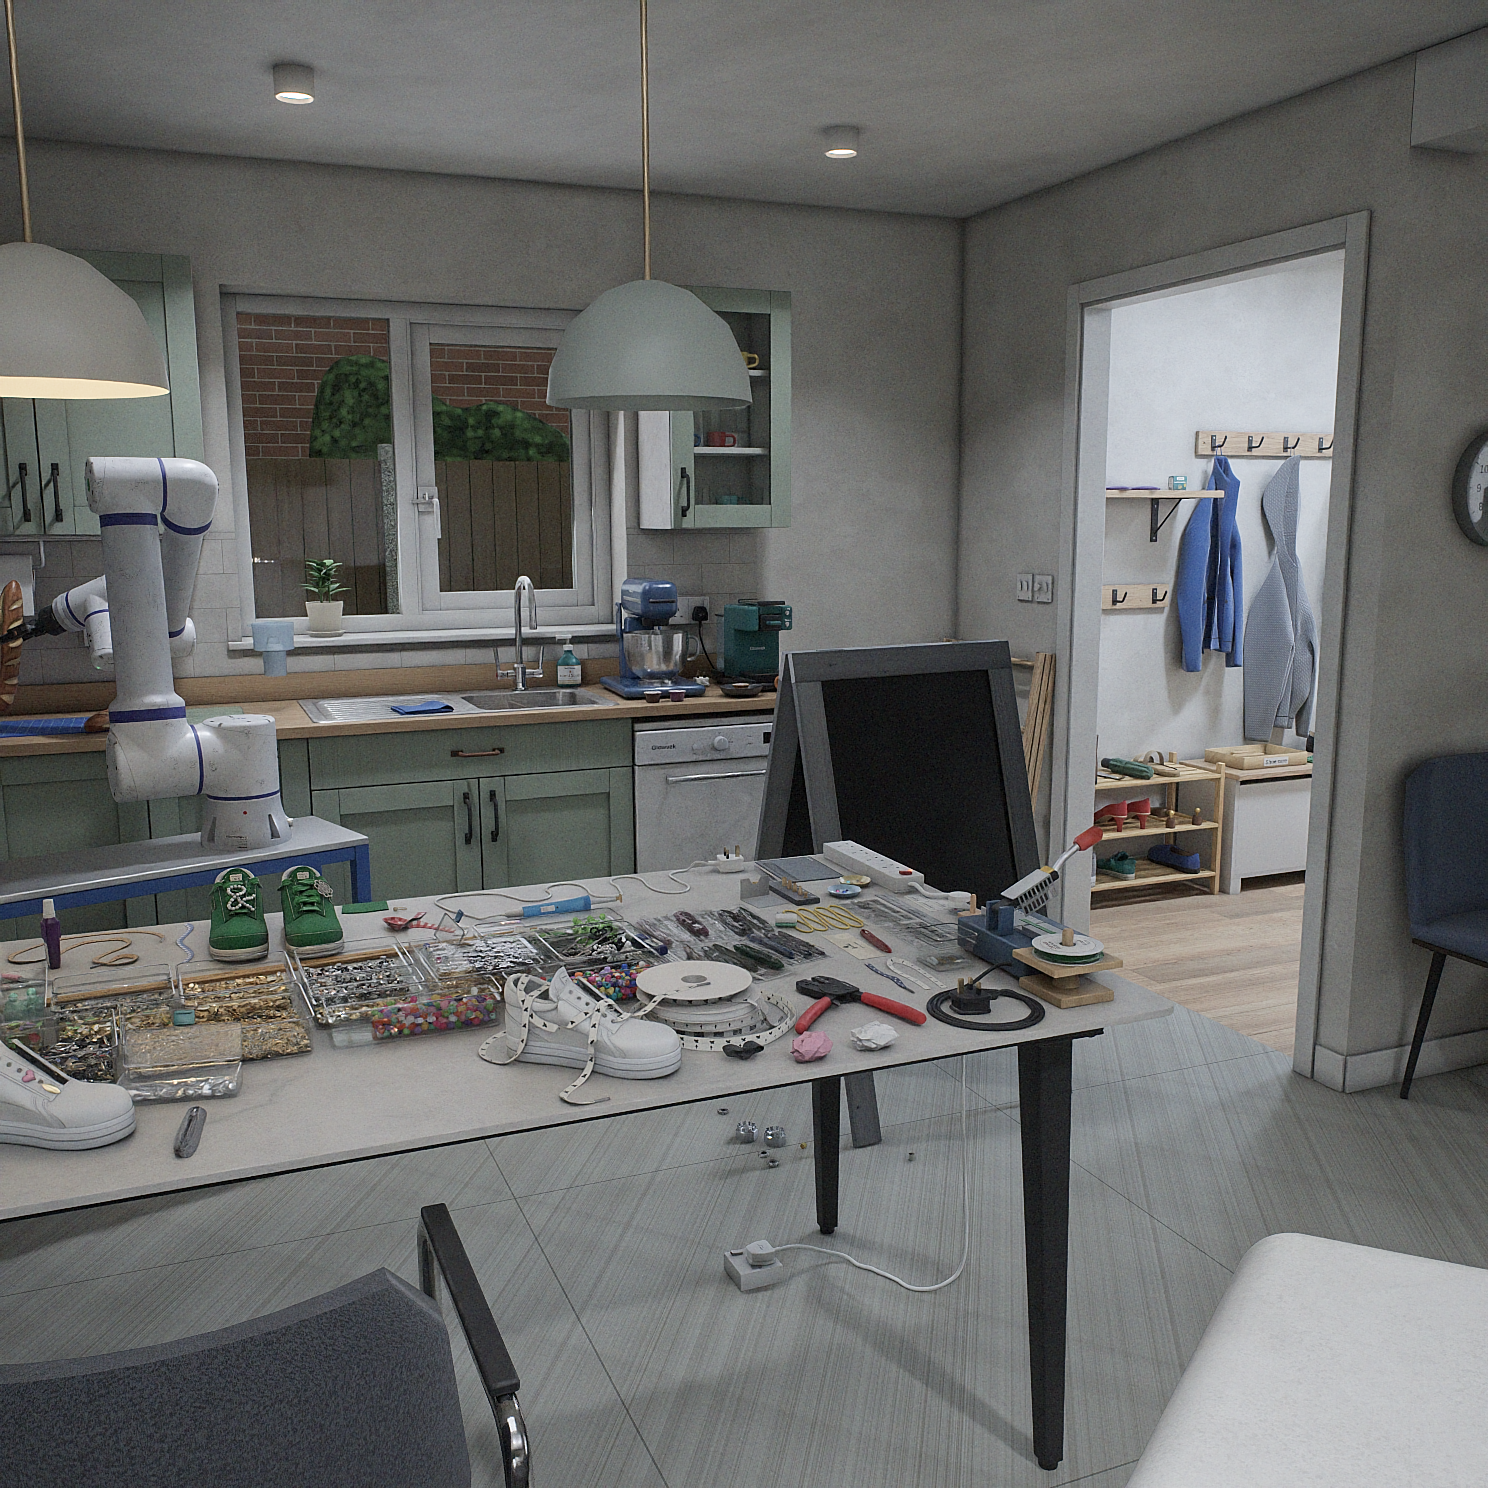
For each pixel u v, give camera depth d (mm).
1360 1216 2864
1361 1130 3263
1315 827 3487
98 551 3919
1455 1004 3589
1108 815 5115
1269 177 3494
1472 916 3372
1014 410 4600
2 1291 2613
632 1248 2759
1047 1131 2006
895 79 3256
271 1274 2670
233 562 4061
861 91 3348
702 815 4112
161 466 3018
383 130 3657
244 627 4257
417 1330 1085
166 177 3846
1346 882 3424
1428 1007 3373
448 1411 1114
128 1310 2549
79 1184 1430
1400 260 3148
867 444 4792
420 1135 1541
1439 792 3356
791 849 3549
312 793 3684
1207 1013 4037
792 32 2935
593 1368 2370
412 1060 1755
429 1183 3034
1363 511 3296
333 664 4214
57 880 2857
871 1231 2819
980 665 3506
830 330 4675
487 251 4208
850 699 3336
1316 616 5686
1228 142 3616
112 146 3785
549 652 4466
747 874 2656
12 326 1580
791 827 3519
